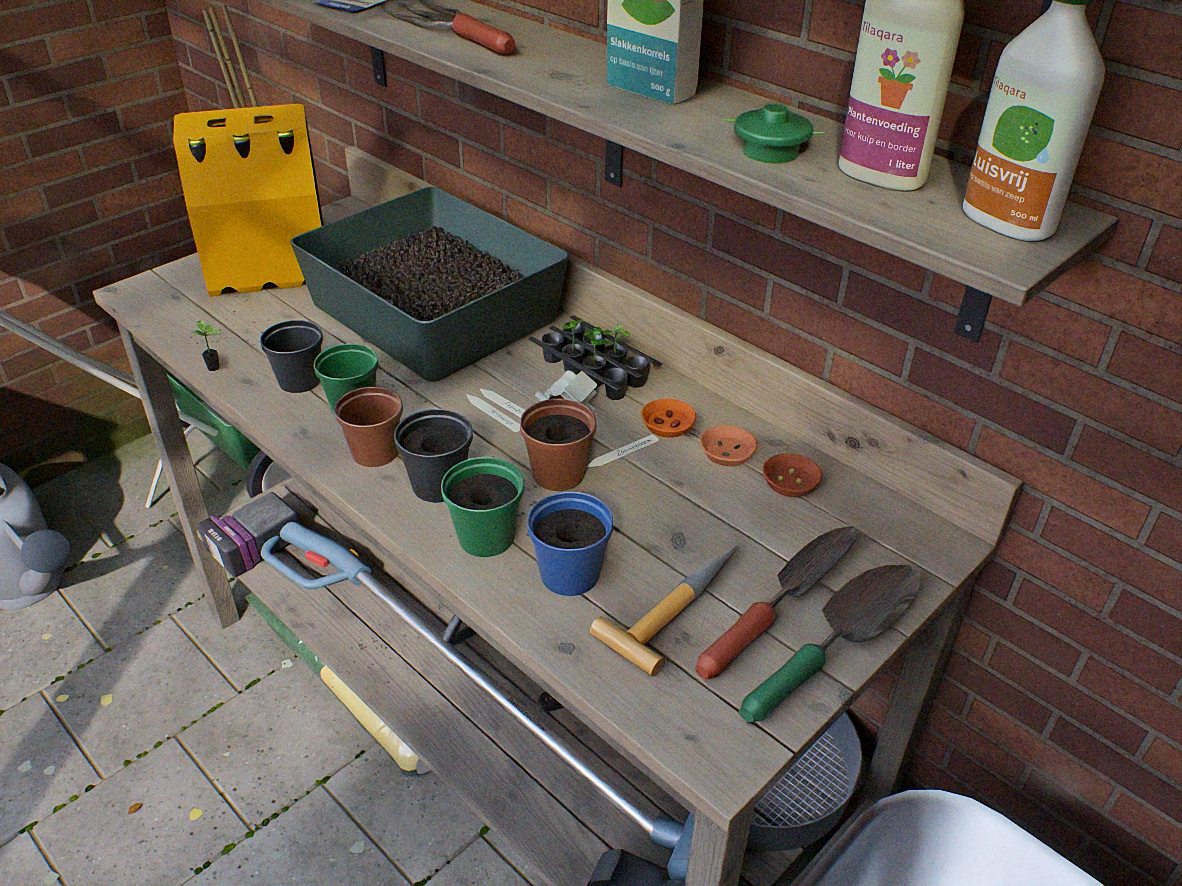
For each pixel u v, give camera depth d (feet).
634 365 5.105
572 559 3.819
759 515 4.367
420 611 6.298
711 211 4.636
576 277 5.415
